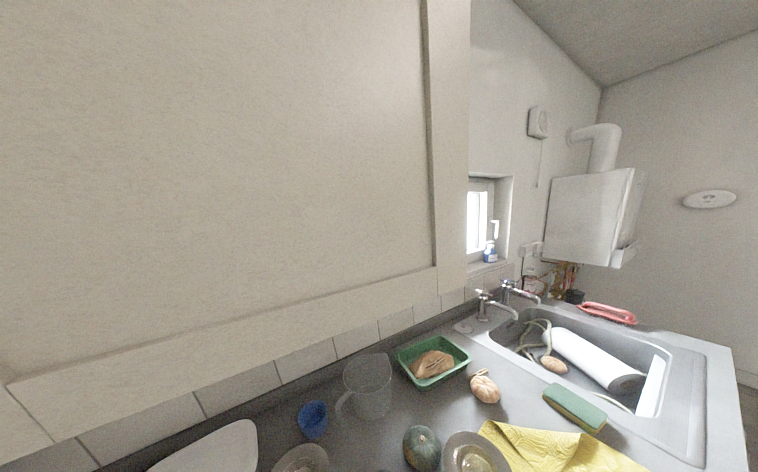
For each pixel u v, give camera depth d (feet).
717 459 1.150
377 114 0.634
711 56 3.184
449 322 2.673
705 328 3.858
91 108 0.351
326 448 1.316
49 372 0.368
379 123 0.644
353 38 0.555
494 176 2.978
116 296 0.410
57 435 0.386
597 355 2.097
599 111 4.290
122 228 0.397
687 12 2.532
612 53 3.175
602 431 1.321
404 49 0.641
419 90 0.700
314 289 0.633
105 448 1.143
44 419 0.374
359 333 1.961
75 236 0.368
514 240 3.386
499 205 3.258
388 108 0.650
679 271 3.944
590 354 2.129
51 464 1.044
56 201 0.350
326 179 0.588
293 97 0.507
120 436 1.167
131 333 0.432
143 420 1.209
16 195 0.329
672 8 2.466
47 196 0.344
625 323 2.357
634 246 3.473
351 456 1.265
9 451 0.359
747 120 3.080
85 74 0.342
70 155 0.349
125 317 0.422
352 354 1.958
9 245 0.334
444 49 0.692
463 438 1.254
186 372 0.476
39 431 0.373
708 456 1.165
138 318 0.433
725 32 2.887
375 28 0.581
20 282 0.346
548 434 1.292
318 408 1.528
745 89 3.037
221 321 0.516
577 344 2.280
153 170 0.404
